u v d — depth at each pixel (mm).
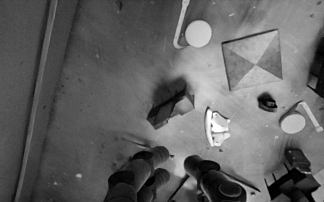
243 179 556
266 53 388
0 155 487
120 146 574
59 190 705
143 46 441
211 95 465
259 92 445
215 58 428
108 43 450
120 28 432
